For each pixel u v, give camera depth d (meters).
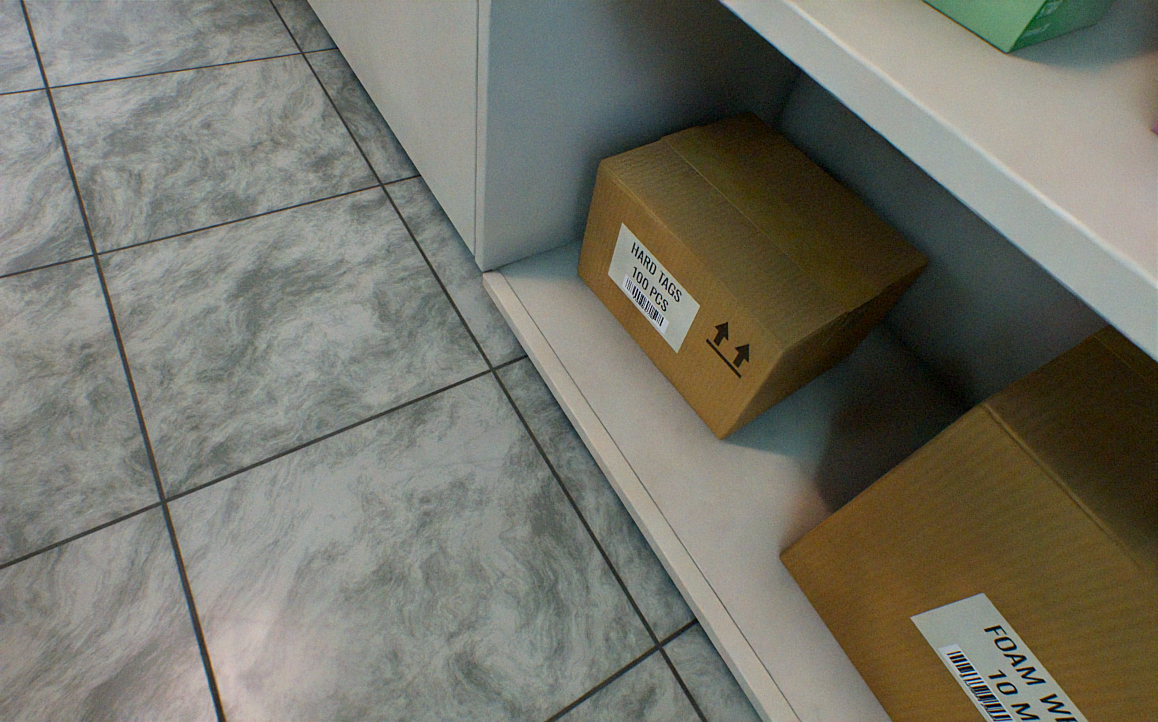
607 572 0.593
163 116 0.852
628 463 0.554
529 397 0.689
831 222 0.553
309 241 0.767
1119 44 0.268
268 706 0.491
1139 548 0.279
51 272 0.684
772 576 0.514
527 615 0.559
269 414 0.630
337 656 0.517
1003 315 0.588
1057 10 0.241
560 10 0.462
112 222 0.736
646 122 0.609
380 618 0.539
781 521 0.544
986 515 0.334
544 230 0.654
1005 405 0.315
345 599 0.543
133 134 0.823
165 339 0.659
